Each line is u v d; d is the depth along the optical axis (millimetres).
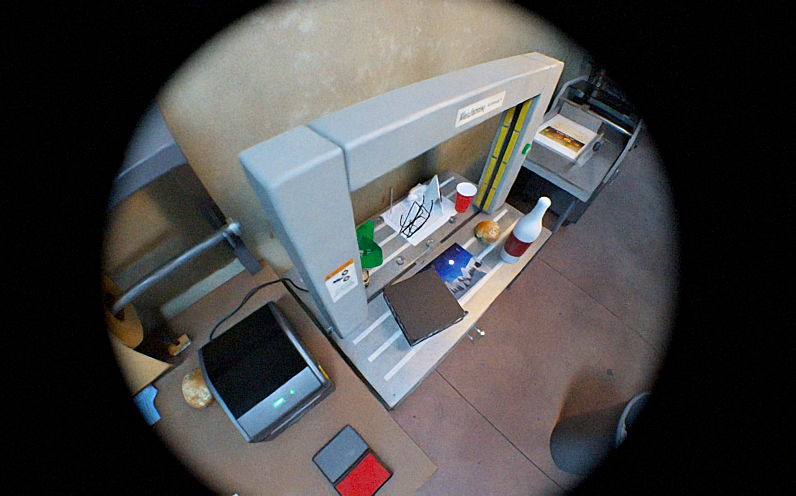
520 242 814
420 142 415
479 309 818
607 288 1770
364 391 590
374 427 547
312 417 555
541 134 1190
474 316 804
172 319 675
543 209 712
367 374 704
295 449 516
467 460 1201
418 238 980
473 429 1285
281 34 452
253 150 314
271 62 480
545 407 1335
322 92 608
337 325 657
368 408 569
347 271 515
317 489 473
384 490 477
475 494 1108
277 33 446
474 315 806
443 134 446
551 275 1832
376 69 666
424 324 727
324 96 619
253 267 743
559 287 1775
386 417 559
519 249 841
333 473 490
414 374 706
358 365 718
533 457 1194
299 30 470
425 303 765
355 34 557
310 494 467
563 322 1624
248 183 629
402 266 908
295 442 524
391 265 910
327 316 657
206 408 551
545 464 1169
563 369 1452
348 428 542
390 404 662
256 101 515
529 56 603
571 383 1404
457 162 1355
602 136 1257
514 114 729
